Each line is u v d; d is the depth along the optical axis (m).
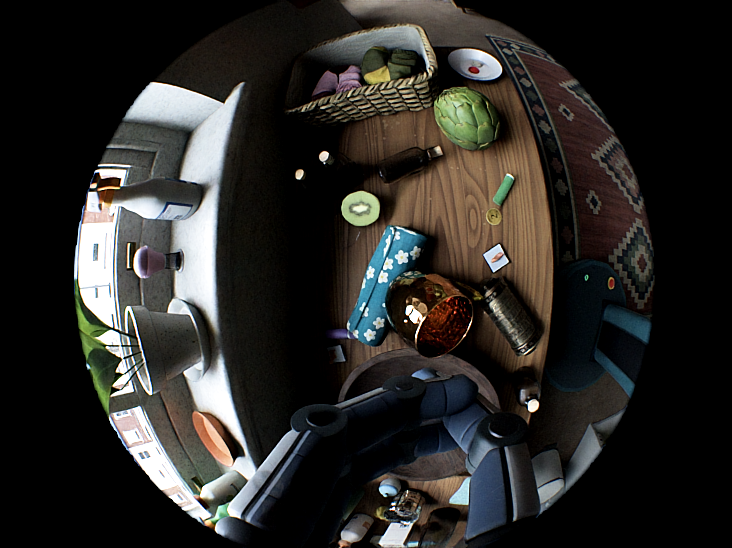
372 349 0.417
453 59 0.302
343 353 0.433
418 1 0.890
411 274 0.303
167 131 0.283
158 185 0.220
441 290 0.265
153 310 0.314
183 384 0.357
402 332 0.281
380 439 0.061
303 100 0.383
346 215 0.385
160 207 0.238
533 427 0.917
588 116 0.631
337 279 0.434
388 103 0.334
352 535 0.370
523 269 0.319
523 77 0.787
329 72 0.358
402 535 0.360
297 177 0.337
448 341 0.308
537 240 0.307
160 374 0.211
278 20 0.301
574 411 0.809
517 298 0.325
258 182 0.401
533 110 0.819
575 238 0.824
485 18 0.715
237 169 0.339
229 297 0.337
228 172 0.293
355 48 0.329
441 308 0.344
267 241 0.435
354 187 0.413
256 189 0.399
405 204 0.383
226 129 0.279
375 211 0.372
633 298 0.638
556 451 0.792
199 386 0.337
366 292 0.362
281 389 0.459
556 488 0.500
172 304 0.312
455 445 0.072
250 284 0.398
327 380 0.456
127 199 0.187
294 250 0.466
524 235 0.315
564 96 0.685
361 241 0.414
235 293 0.367
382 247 0.348
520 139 0.298
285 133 0.451
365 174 0.404
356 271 0.420
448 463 0.318
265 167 0.413
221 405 0.312
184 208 0.276
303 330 0.468
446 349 0.297
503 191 0.310
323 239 0.441
